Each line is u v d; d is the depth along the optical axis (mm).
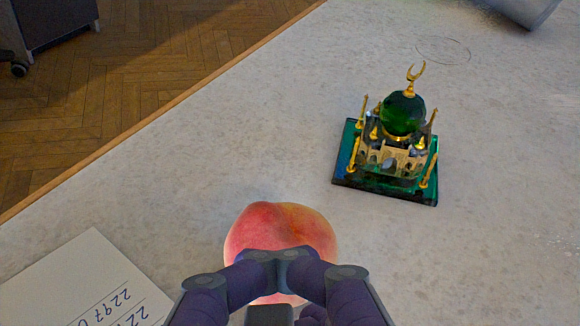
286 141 493
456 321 360
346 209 431
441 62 629
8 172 1584
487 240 419
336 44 642
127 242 388
